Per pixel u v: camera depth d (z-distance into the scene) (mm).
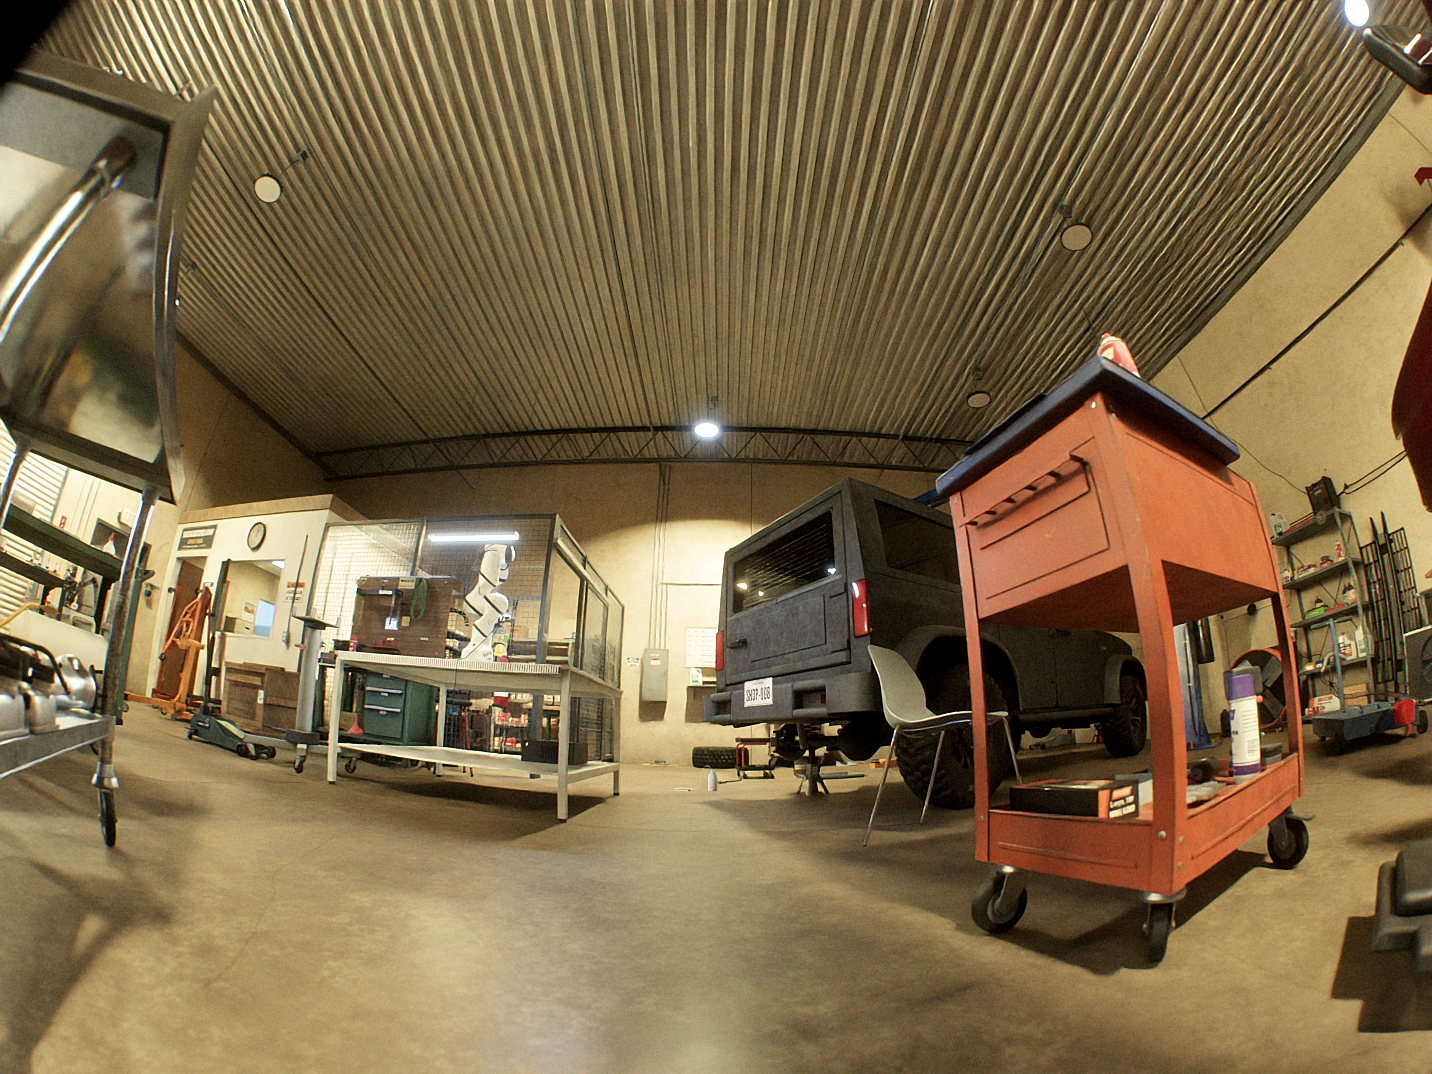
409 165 3023
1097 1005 463
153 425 504
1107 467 697
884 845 1766
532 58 2367
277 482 6591
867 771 5657
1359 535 2656
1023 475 898
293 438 6789
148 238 204
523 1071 389
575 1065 424
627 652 7810
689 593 8125
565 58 2434
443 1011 475
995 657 2980
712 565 8274
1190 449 798
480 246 4246
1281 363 3372
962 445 8177
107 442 482
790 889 1264
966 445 8183
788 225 4323
